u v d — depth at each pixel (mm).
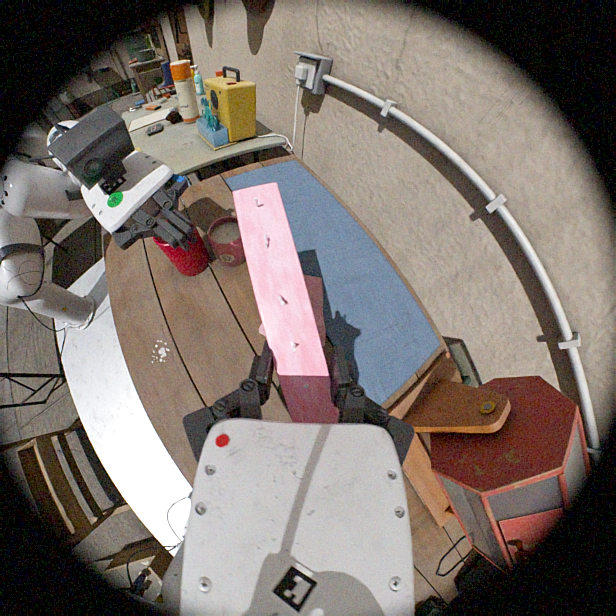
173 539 279
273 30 263
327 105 380
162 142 520
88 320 408
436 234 383
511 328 292
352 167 480
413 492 314
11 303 175
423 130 238
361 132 372
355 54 213
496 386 249
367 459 73
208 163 510
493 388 252
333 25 180
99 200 121
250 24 280
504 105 114
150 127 535
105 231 1127
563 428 94
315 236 456
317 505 54
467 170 222
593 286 117
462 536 271
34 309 229
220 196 457
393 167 374
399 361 400
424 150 281
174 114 522
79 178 84
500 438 160
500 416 169
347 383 122
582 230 110
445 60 126
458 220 313
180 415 308
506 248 244
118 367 403
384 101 264
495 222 241
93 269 458
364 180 476
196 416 99
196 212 433
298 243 443
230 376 345
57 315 298
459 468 173
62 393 744
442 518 278
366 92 265
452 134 212
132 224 157
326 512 51
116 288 349
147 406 299
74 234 1067
